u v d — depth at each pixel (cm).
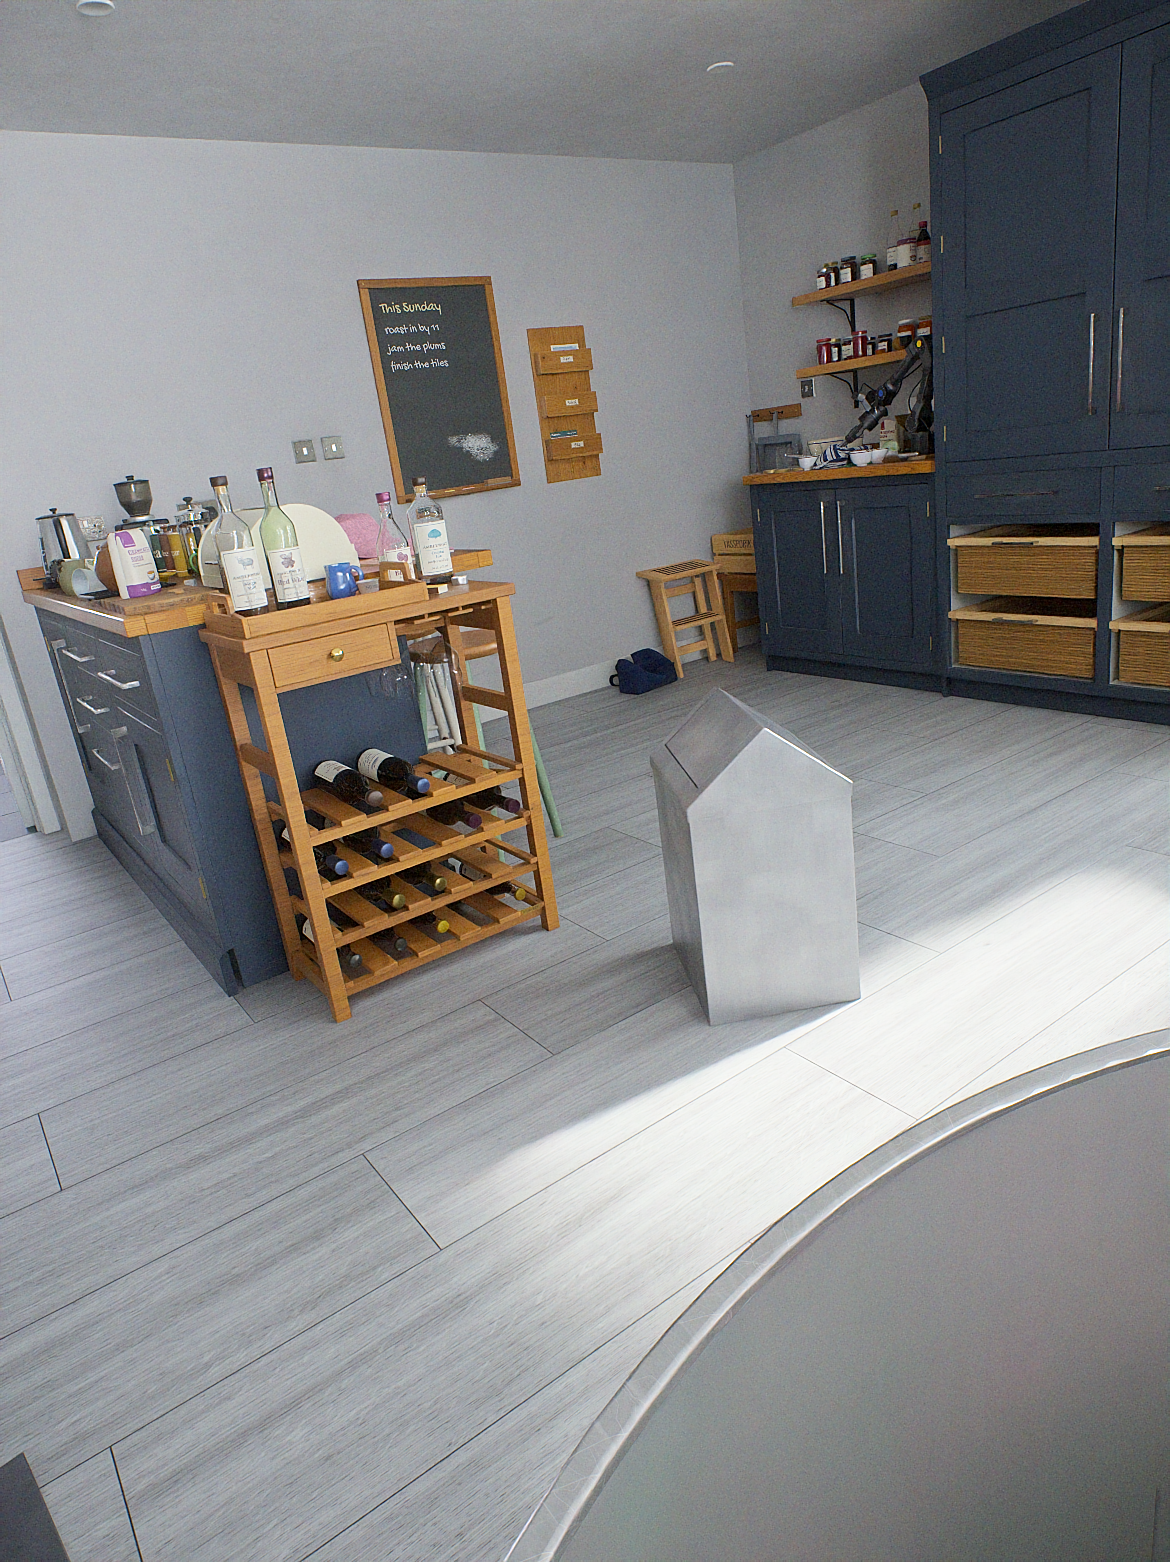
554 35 304.5
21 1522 119.0
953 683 398.5
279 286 375.1
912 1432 43.4
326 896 214.8
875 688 426.6
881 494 397.1
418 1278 148.5
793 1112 173.0
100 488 353.7
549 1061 197.0
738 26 317.0
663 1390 31.0
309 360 386.3
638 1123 175.6
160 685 218.7
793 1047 190.8
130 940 278.7
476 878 257.1
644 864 282.1
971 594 396.2
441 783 229.1
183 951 267.3
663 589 485.0
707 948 195.5
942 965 211.5
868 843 275.7
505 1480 117.4
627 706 452.6
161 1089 205.6
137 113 320.4
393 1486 118.5
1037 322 327.4
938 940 221.5
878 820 290.1
